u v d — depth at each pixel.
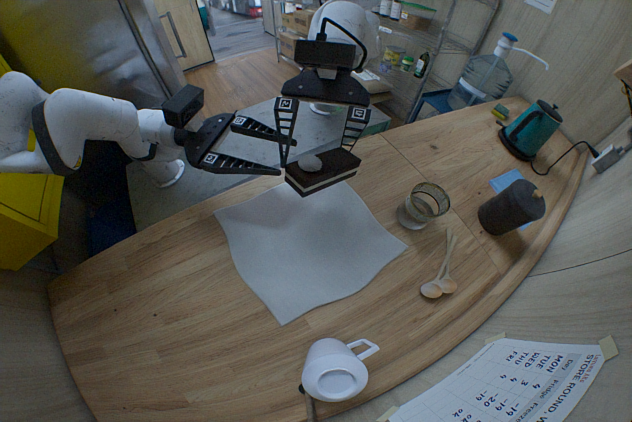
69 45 0.227
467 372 0.187
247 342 0.341
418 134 0.585
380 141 0.565
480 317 0.292
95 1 0.168
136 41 0.363
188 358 0.315
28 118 0.130
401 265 0.412
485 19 0.649
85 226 0.672
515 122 0.525
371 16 0.393
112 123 0.241
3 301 0.153
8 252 0.194
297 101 0.302
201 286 0.389
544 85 0.637
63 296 0.336
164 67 0.495
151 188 0.604
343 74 0.277
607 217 0.196
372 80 1.590
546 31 0.405
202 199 0.585
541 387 0.078
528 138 0.492
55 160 0.166
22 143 0.133
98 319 0.327
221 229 0.447
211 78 2.325
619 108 0.288
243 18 4.225
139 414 0.218
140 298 0.366
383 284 0.395
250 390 0.291
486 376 0.155
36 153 0.145
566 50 0.385
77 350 0.270
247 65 2.459
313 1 1.445
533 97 0.745
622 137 0.271
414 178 0.510
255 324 0.359
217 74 2.372
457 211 0.468
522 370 0.121
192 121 0.303
